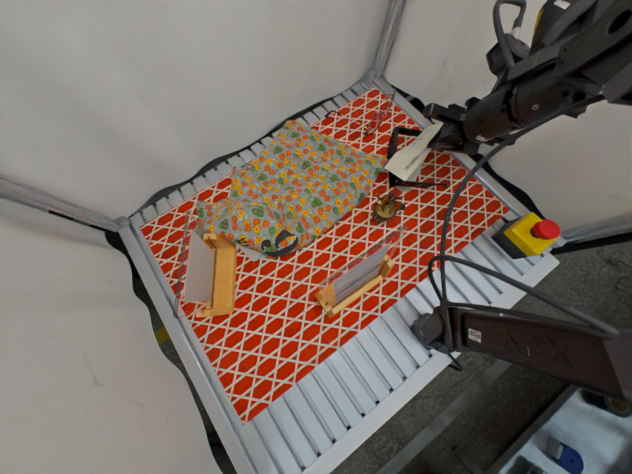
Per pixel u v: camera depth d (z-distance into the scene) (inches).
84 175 14.99
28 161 12.46
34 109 11.32
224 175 20.61
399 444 40.76
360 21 17.97
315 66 19.12
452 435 41.02
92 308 13.12
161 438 11.76
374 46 21.99
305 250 18.39
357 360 16.01
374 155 20.25
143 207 24.04
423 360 15.94
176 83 13.94
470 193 19.63
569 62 7.14
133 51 11.70
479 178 20.17
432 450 40.43
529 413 41.80
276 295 17.39
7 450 7.22
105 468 8.94
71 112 12.17
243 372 15.89
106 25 10.44
